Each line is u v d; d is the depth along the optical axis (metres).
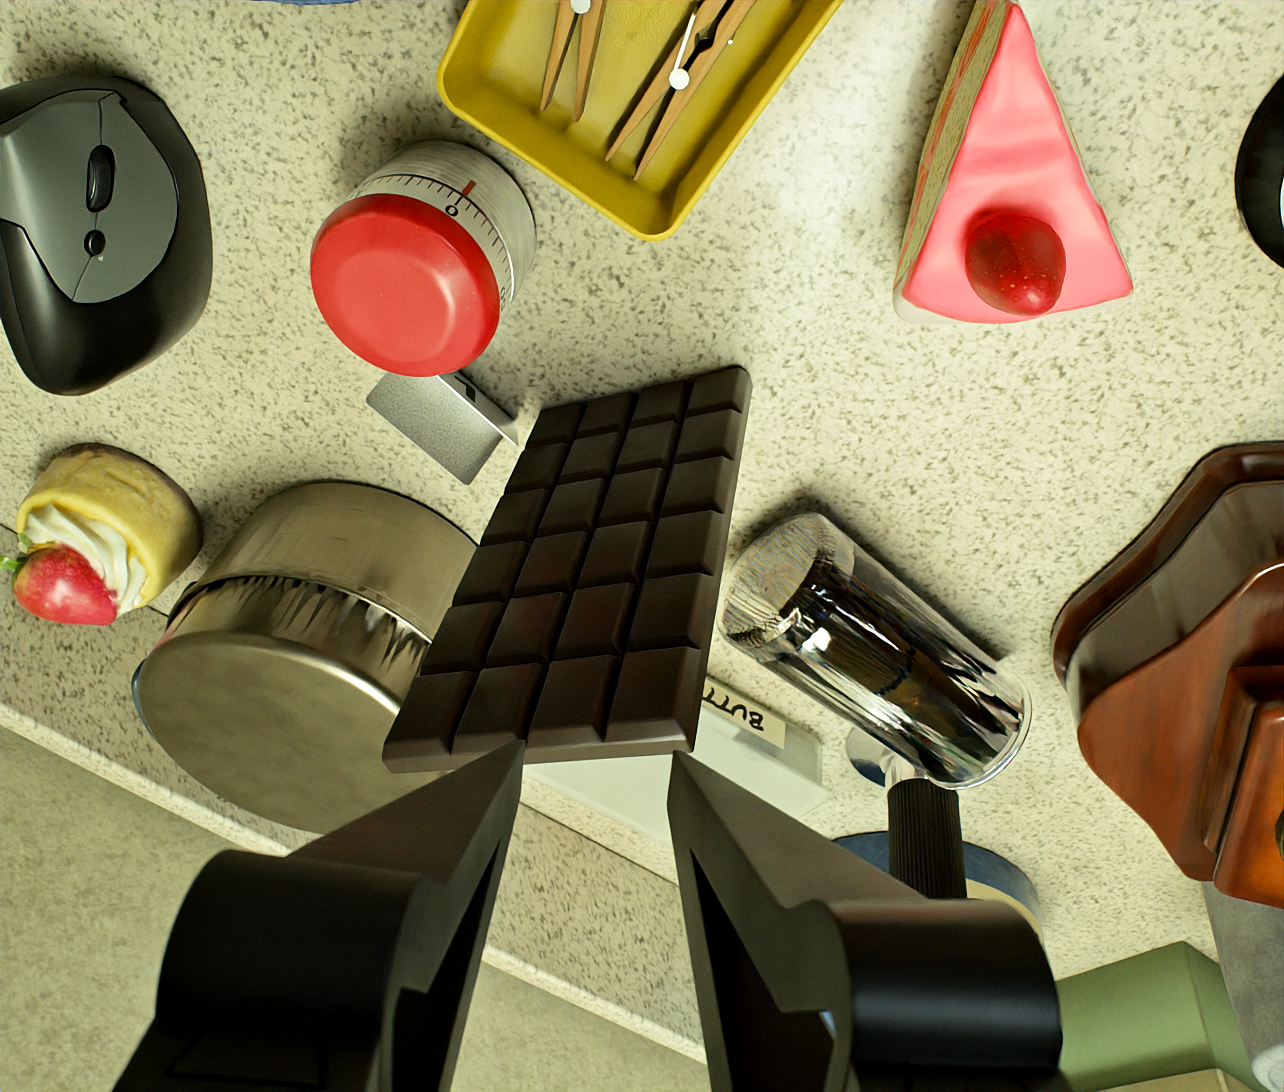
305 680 0.370
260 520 0.426
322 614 0.376
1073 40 0.272
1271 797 0.330
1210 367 0.329
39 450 0.461
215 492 0.458
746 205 0.322
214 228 0.364
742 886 0.116
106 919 0.454
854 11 0.279
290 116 0.330
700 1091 0.577
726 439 0.323
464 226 0.292
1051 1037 0.084
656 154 0.313
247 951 0.081
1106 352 0.333
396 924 0.083
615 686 0.253
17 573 0.432
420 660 0.390
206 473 0.450
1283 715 0.306
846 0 0.277
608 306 0.356
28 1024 0.413
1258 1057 0.431
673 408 0.351
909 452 0.374
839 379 0.358
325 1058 0.077
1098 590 0.389
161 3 0.311
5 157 0.291
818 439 0.377
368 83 0.318
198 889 0.084
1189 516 0.354
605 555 0.294
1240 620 0.321
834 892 0.108
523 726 0.251
